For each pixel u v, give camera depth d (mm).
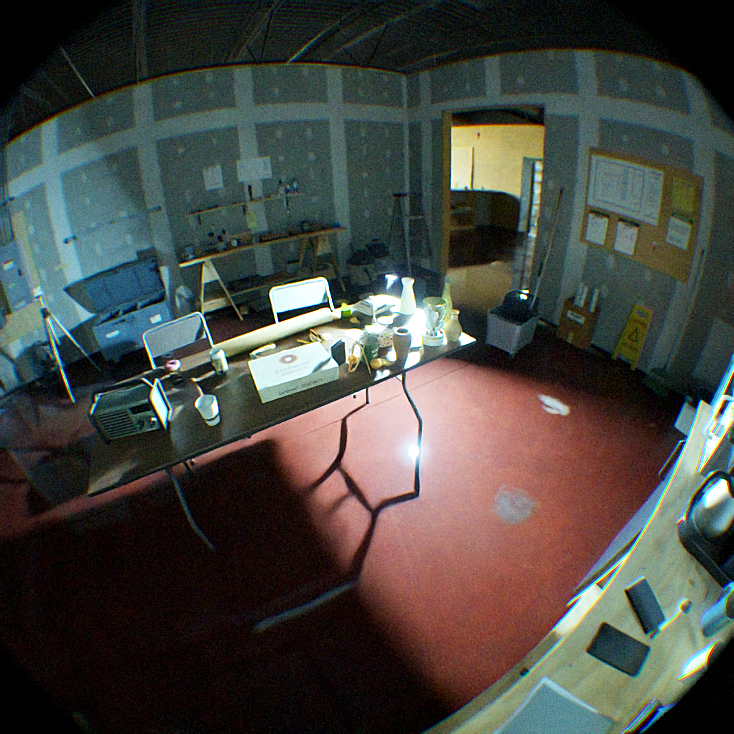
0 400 2607
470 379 2581
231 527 1582
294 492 1780
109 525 1510
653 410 2084
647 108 1404
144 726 603
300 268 4301
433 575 1343
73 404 2515
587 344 2925
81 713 470
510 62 2268
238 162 3293
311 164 3753
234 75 2634
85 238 2736
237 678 934
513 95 2508
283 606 1238
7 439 2046
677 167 1476
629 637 349
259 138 3251
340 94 3367
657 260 2049
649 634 338
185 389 1371
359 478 1850
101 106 2010
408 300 1833
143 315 3096
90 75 2218
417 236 4511
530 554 1360
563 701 296
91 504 1616
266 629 1141
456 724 613
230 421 1187
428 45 3949
